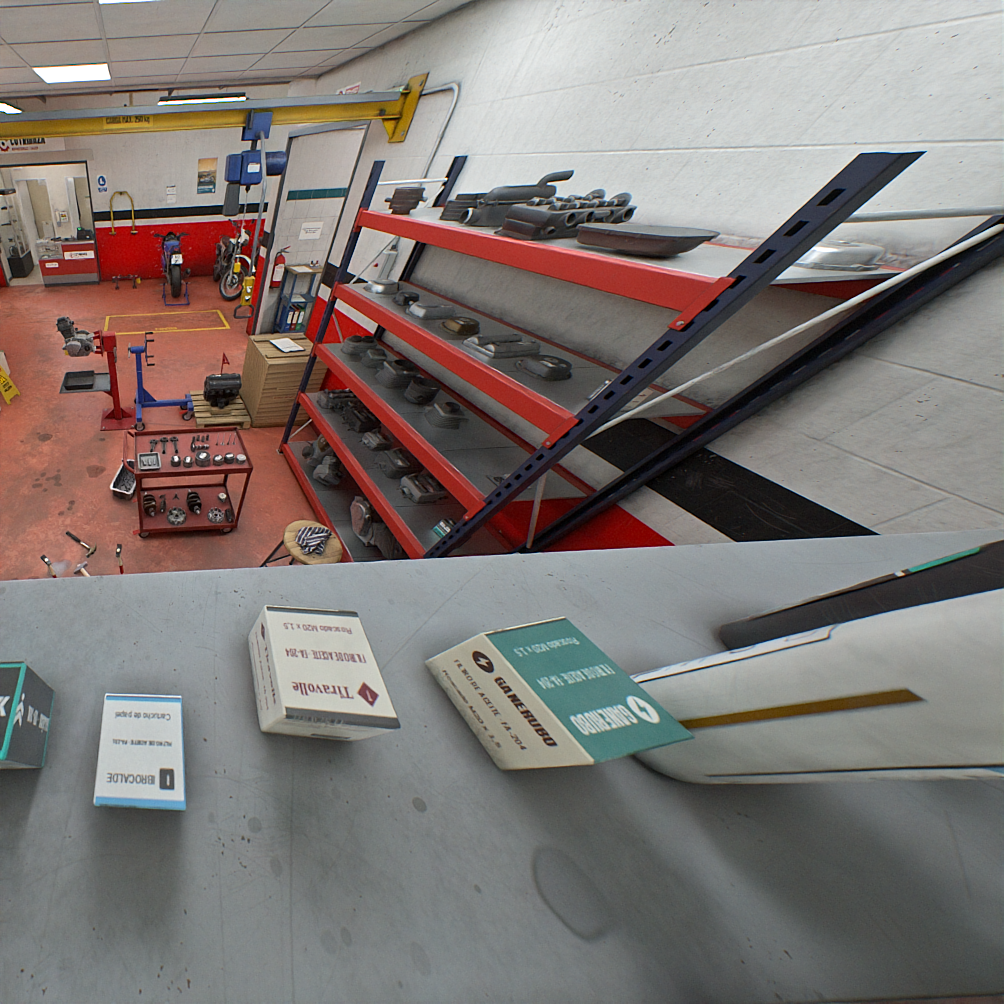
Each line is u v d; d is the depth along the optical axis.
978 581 0.198
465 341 1.439
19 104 6.226
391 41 2.223
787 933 0.183
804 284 0.867
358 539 2.356
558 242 1.111
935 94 0.734
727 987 0.172
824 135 0.854
